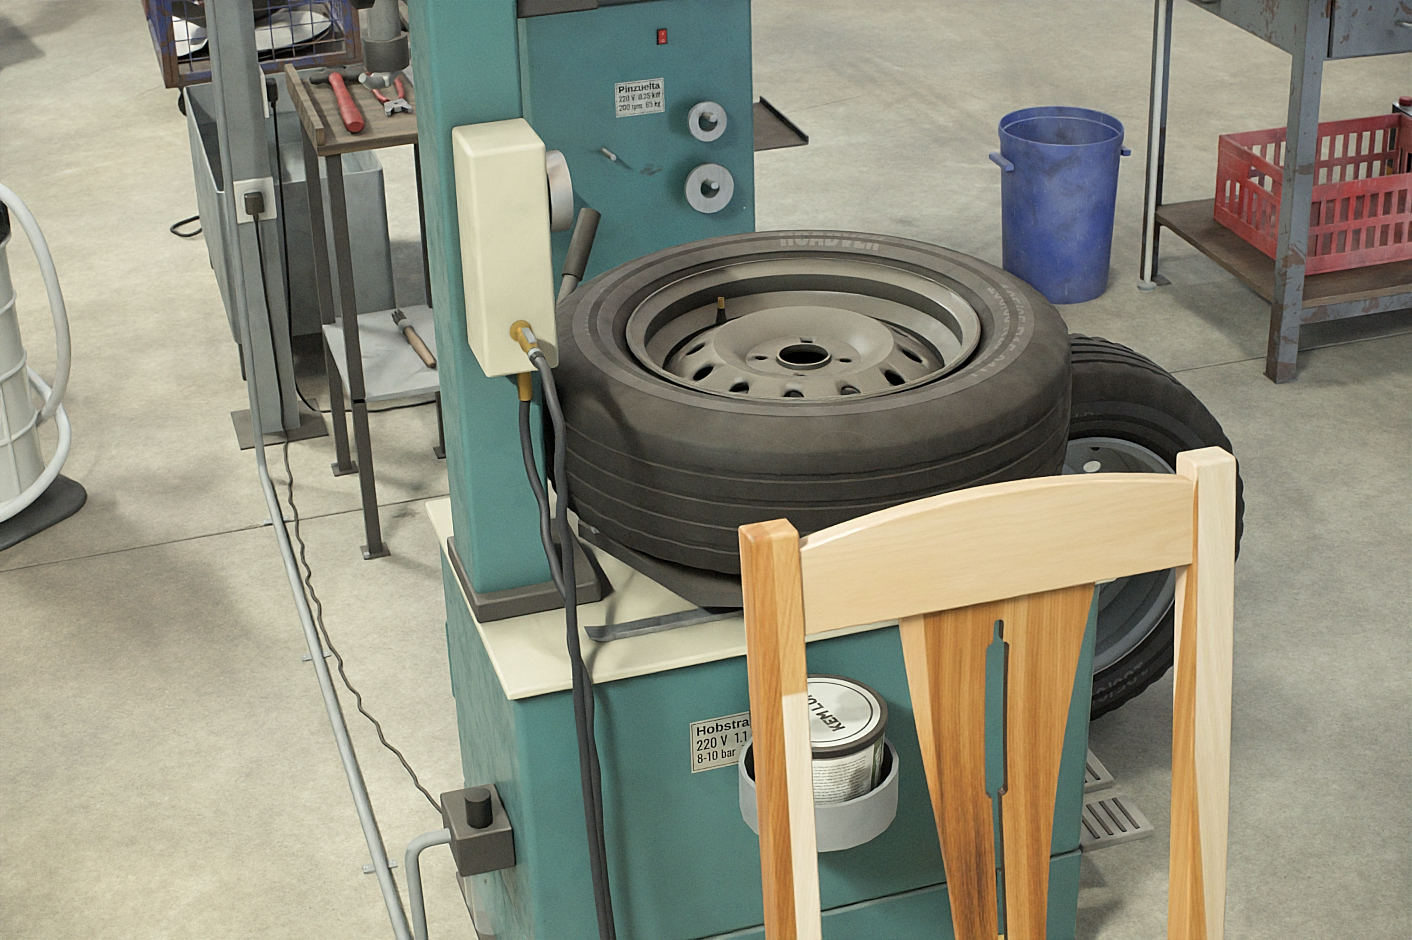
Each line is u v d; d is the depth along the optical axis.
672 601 2.512
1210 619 1.852
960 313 2.570
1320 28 4.060
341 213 3.565
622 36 4.174
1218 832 1.927
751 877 2.595
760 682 1.748
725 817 2.541
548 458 2.500
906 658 1.806
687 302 2.655
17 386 3.909
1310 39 4.064
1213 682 1.874
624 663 2.397
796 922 1.828
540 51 4.136
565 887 2.514
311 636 3.591
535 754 2.416
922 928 2.723
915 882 2.683
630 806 2.490
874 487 2.283
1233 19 4.316
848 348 2.575
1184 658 1.877
